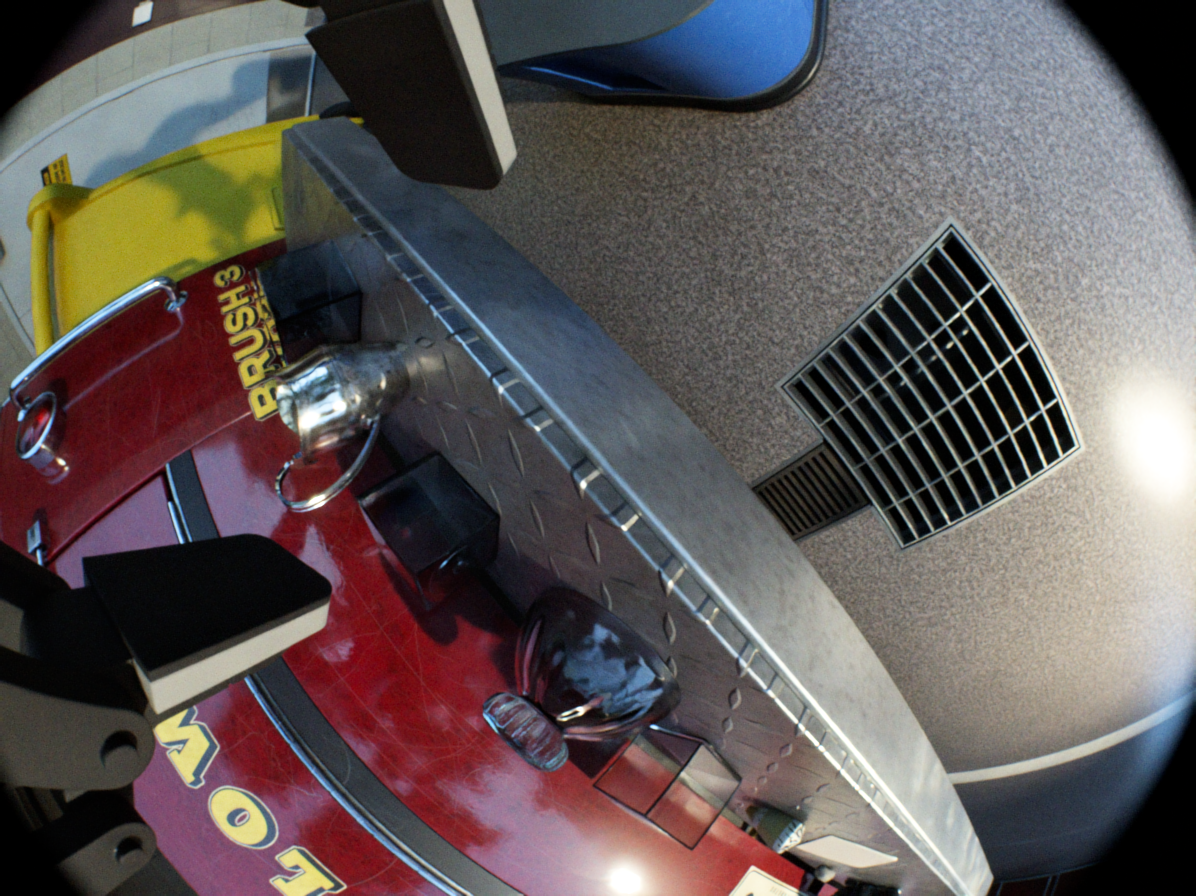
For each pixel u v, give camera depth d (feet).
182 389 1.018
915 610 1.765
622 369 0.743
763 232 1.556
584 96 1.607
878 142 0.930
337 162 0.802
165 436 0.916
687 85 1.051
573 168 2.031
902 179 0.955
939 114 0.640
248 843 0.433
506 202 2.532
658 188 1.781
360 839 0.625
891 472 2.144
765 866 0.892
